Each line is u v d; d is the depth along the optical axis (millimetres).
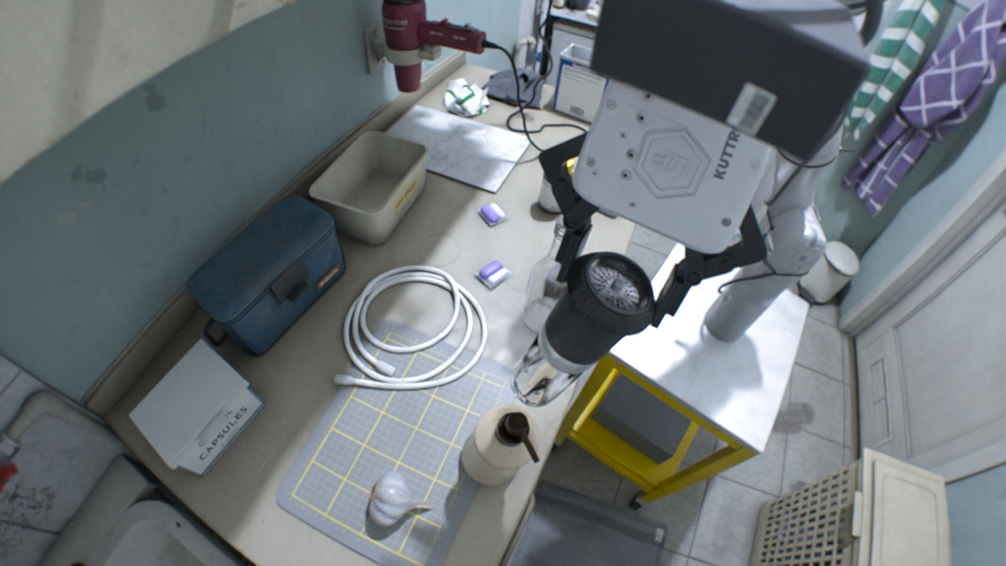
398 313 631
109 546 418
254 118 597
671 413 1117
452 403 547
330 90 733
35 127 99
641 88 107
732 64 88
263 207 686
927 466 948
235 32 495
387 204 650
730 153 200
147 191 465
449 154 866
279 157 683
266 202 694
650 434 1077
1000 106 945
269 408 519
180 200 522
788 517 1019
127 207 444
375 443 504
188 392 441
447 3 959
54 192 343
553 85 1701
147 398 427
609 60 105
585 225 275
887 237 1537
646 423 1097
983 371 876
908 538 663
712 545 1140
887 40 1055
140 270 491
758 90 89
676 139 210
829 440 1364
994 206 971
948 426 939
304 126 710
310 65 659
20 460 347
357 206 761
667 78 100
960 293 1077
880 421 1275
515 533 546
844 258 1606
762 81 87
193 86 472
